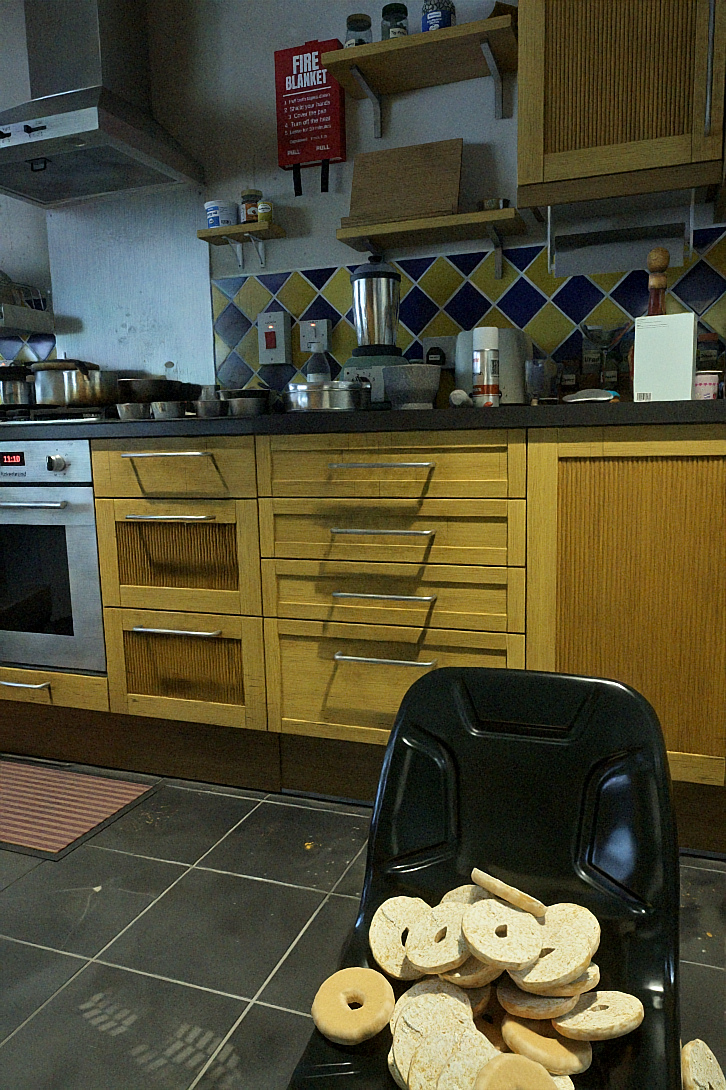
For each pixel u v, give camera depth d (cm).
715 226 190.1
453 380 217.8
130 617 194.1
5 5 250.9
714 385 161.9
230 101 229.4
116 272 249.9
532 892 112.5
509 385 183.1
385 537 168.2
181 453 177.7
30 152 204.9
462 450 159.6
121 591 193.9
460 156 202.2
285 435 172.3
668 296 196.0
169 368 248.3
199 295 240.9
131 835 173.8
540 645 159.4
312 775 189.5
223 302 238.7
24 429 195.4
